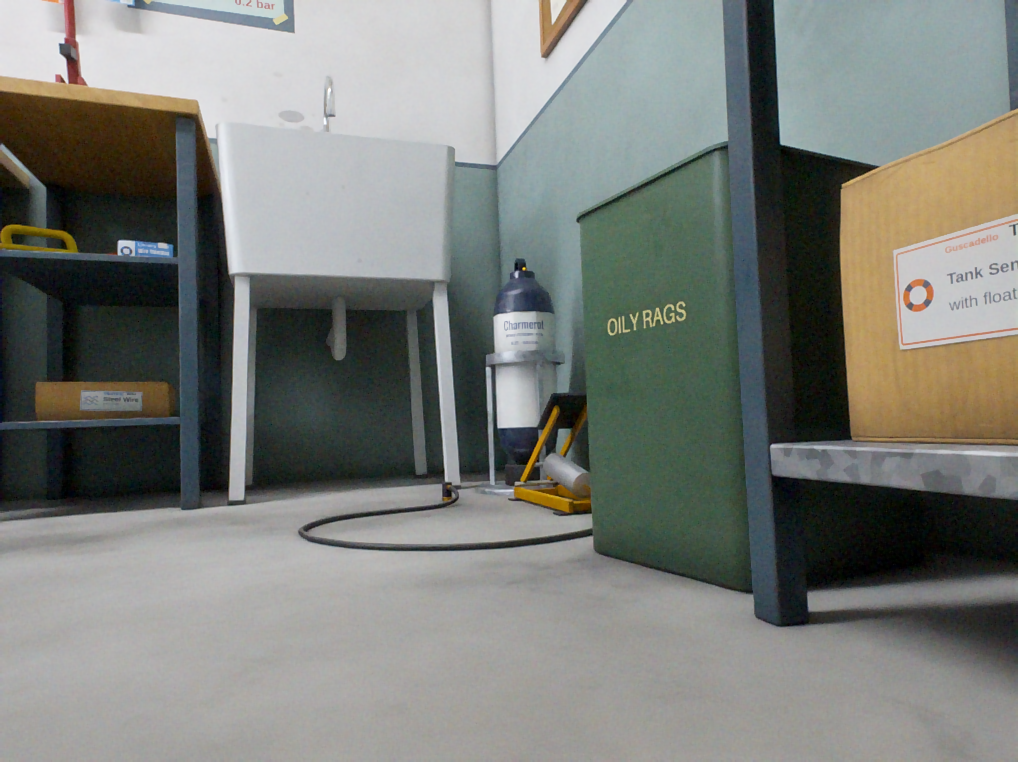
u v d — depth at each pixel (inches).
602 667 17.65
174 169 71.15
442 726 14.59
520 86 83.95
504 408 62.15
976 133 16.81
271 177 61.18
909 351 18.32
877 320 19.24
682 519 26.98
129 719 15.73
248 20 84.61
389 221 64.50
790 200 25.88
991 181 16.37
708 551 25.77
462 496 59.45
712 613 22.08
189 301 58.54
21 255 55.06
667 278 27.67
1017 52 26.31
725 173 25.15
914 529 28.14
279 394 82.85
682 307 26.91
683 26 50.28
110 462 76.79
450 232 66.87
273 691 16.93
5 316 74.62
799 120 39.29
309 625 22.38
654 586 25.77
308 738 14.31
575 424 51.19
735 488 24.66
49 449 72.78
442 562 31.57
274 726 14.96
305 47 86.59
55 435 73.03
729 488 24.84
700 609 22.57
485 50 94.34
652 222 28.47
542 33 74.90
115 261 57.12
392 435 86.85
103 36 79.46
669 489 27.63
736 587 24.65
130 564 34.36
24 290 75.32
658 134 53.68
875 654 18.08
